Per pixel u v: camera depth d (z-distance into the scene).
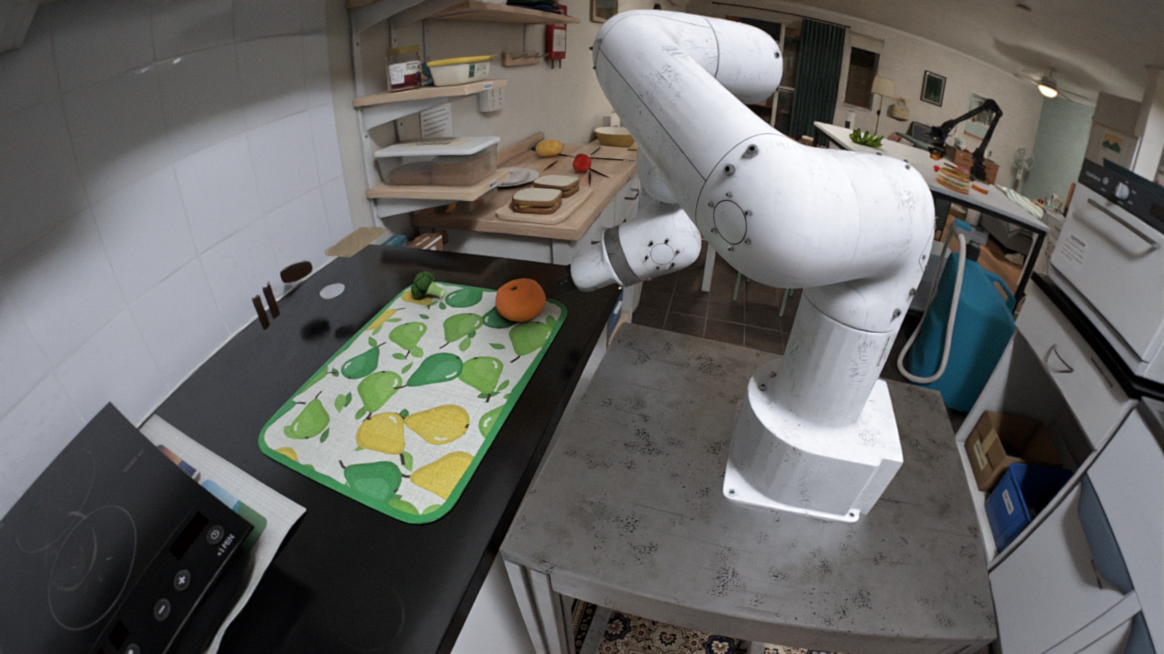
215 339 0.569
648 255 0.526
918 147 4.001
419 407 0.498
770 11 5.113
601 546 0.335
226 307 0.583
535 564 0.324
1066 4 1.199
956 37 3.597
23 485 0.218
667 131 0.240
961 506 0.342
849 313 0.271
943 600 0.268
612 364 0.515
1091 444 0.708
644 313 2.359
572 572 0.315
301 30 0.554
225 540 0.265
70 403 0.302
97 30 0.211
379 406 0.495
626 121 0.288
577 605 1.142
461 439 0.462
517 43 1.353
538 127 1.713
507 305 0.611
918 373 1.866
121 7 0.227
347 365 0.551
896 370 2.027
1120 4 0.793
